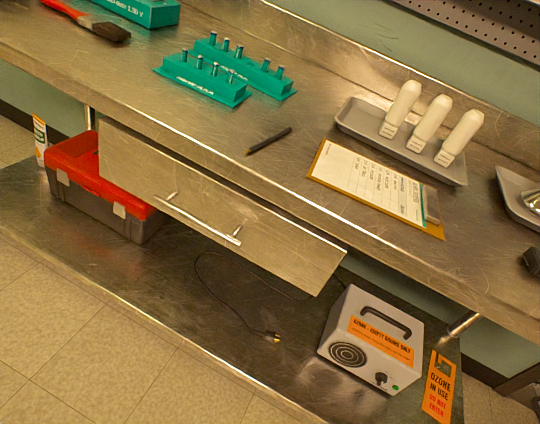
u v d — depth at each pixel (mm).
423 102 951
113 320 1184
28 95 1613
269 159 548
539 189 705
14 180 1163
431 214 551
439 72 932
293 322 1098
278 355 1000
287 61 948
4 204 1082
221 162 523
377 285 1412
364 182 581
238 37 973
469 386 1438
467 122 673
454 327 1251
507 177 803
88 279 988
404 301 1319
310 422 1138
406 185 620
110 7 812
